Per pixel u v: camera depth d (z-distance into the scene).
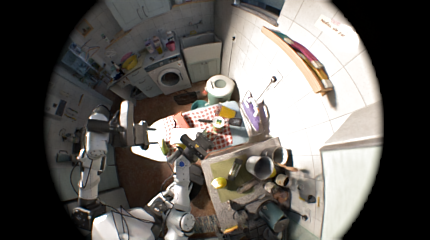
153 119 1.650
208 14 0.822
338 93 0.138
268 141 0.626
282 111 0.500
